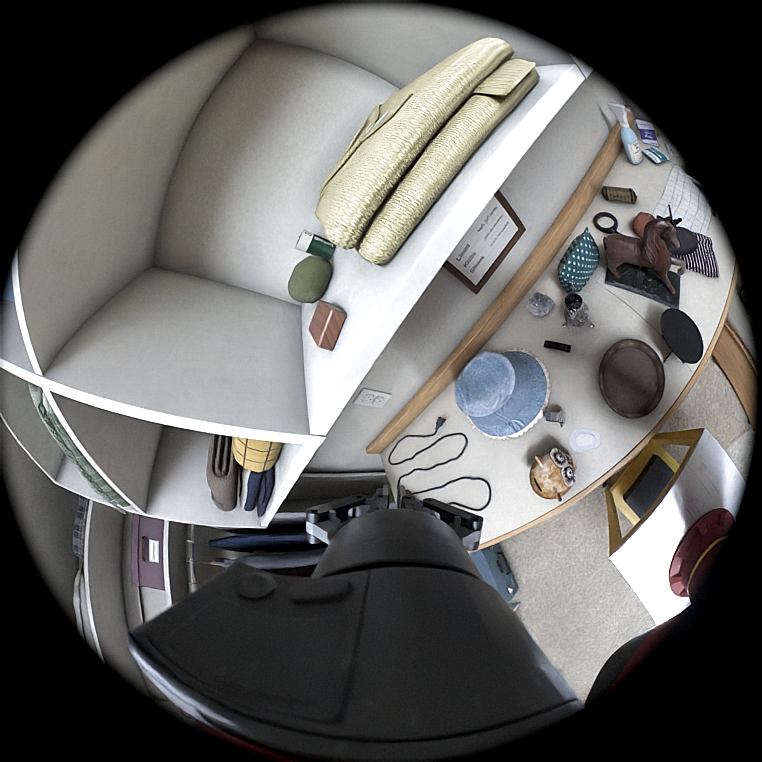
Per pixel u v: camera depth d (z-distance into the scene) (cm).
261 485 37.5
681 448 32.9
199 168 16.8
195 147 13.4
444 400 74.5
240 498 43.8
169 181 15.4
